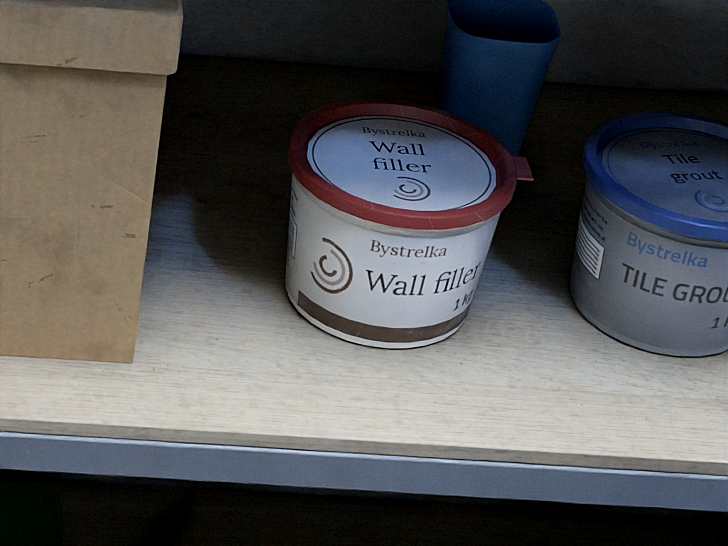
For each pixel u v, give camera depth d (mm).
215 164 1238
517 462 1040
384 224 1042
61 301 1039
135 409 1030
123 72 971
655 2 1350
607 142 1134
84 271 1030
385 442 1030
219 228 1178
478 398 1067
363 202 1044
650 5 1351
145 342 1079
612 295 1112
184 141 1257
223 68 1340
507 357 1101
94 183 1003
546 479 1044
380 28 1354
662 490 1050
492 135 1116
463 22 1250
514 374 1088
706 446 1053
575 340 1121
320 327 1102
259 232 1179
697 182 1106
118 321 1047
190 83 1319
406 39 1359
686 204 1086
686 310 1096
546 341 1117
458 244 1060
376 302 1075
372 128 1120
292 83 1333
